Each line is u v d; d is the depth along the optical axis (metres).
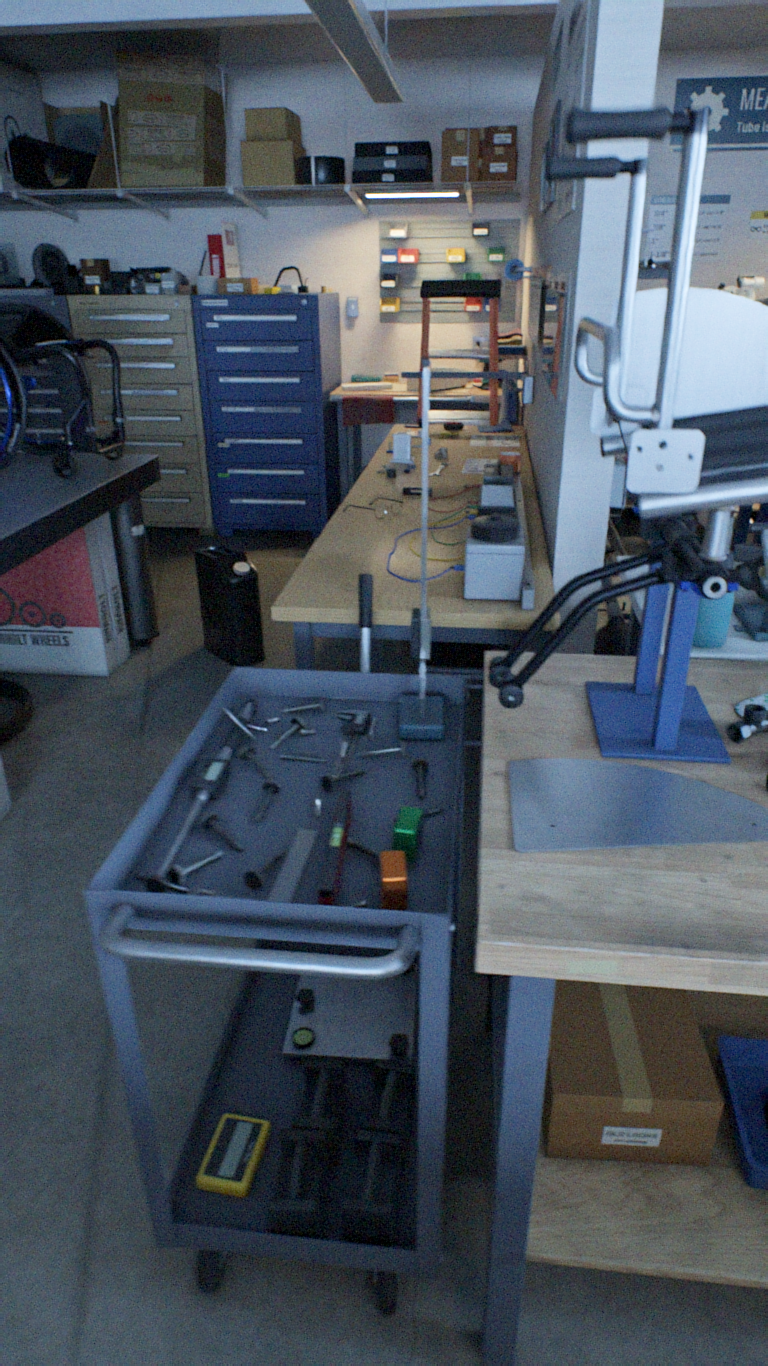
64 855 2.459
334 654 3.761
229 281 4.850
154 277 5.234
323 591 1.969
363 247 5.324
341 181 4.739
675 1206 1.292
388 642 3.881
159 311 4.929
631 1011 1.446
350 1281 1.409
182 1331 1.344
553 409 2.378
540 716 1.317
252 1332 1.342
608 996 1.476
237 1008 1.726
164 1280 1.412
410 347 5.547
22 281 5.508
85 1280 1.413
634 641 2.071
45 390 5.180
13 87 4.843
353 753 1.425
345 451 5.213
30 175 4.935
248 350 4.939
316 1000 1.739
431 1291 1.394
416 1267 1.281
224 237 4.982
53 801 2.714
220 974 2.034
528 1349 1.318
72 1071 1.787
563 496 2.048
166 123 4.563
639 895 0.934
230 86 5.035
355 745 1.450
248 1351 1.318
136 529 3.605
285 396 5.055
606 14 1.640
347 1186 1.415
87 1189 1.555
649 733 1.249
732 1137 1.394
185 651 3.803
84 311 4.978
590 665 1.489
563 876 0.965
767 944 0.865
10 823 2.606
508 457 2.959
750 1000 1.658
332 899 1.052
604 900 0.927
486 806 1.094
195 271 5.498
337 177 4.707
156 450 5.288
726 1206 1.291
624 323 1.223
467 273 5.302
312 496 5.300
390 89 3.023
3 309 3.326
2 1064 1.804
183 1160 1.427
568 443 1.993
